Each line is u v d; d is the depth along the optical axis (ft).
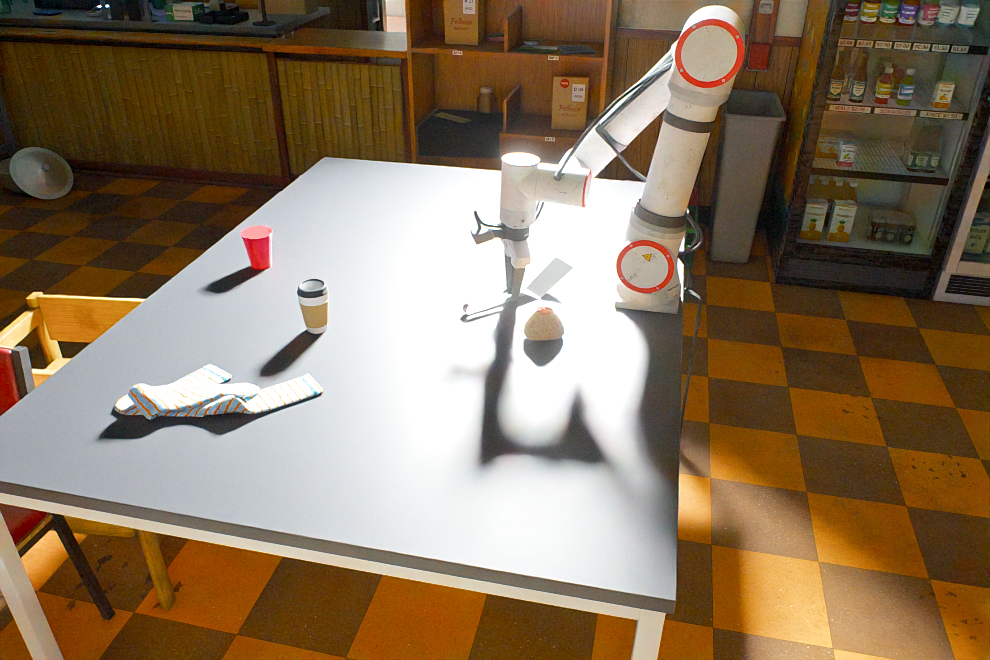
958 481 8.465
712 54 4.436
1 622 6.802
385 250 6.710
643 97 5.185
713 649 6.633
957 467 8.664
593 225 7.202
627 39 13.283
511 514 3.995
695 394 9.852
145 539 6.642
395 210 7.485
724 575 7.332
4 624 6.784
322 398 4.850
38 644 5.000
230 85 15.046
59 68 15.684
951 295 11.912
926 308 11.814
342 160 8.740
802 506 8.130
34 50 15.608
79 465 4.291
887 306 11.860
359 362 5.203
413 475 4.245
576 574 3.658
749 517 7.990
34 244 13.613
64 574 7.279
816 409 9.590
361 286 6.137
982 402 9.729
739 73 13.156
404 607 6.998
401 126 14.725
